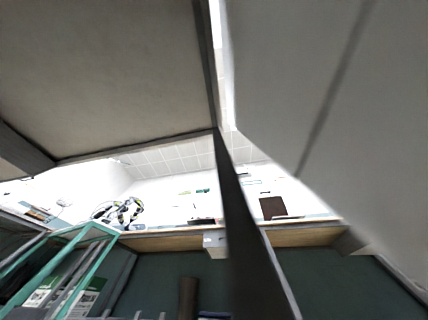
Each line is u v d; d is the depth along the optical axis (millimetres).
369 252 936
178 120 543
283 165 173
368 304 918
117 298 1235
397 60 57
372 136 70
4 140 529
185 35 371
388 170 66
